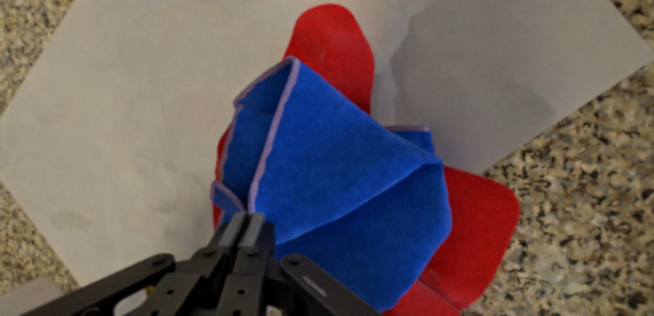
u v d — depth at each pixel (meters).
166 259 0.122
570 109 0.181
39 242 0.329
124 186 0.283
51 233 0.321
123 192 0.285
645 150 0.176
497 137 0.194
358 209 0.196
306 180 0.184
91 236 0.306
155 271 0.115
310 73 0.177
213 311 0.099
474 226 0.206
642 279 0.187
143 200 0.280
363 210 0.196
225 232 0.146
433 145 0.203
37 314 0.093
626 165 0.179
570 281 0.198
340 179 0.182
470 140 0.199
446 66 0.195
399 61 0.202
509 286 0.208
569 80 0.179
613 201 0.184
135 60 0.256
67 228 0.313
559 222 0.194
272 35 0.221
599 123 0.179
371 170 0.181
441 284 0.207
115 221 0.294
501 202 0.199
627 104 0.174
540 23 0.178
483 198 0.202
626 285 0.190
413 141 0.203
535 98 0.185
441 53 0.194
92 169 0.290
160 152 0.266
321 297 0.104
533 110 0.187
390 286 0.186
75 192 0.301
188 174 0.262
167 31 0.243
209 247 0.129
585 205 0.188
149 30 0.248
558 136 0.186
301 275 0.115
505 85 0.188
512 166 0.195
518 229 0.201
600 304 0.196
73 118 0.285
